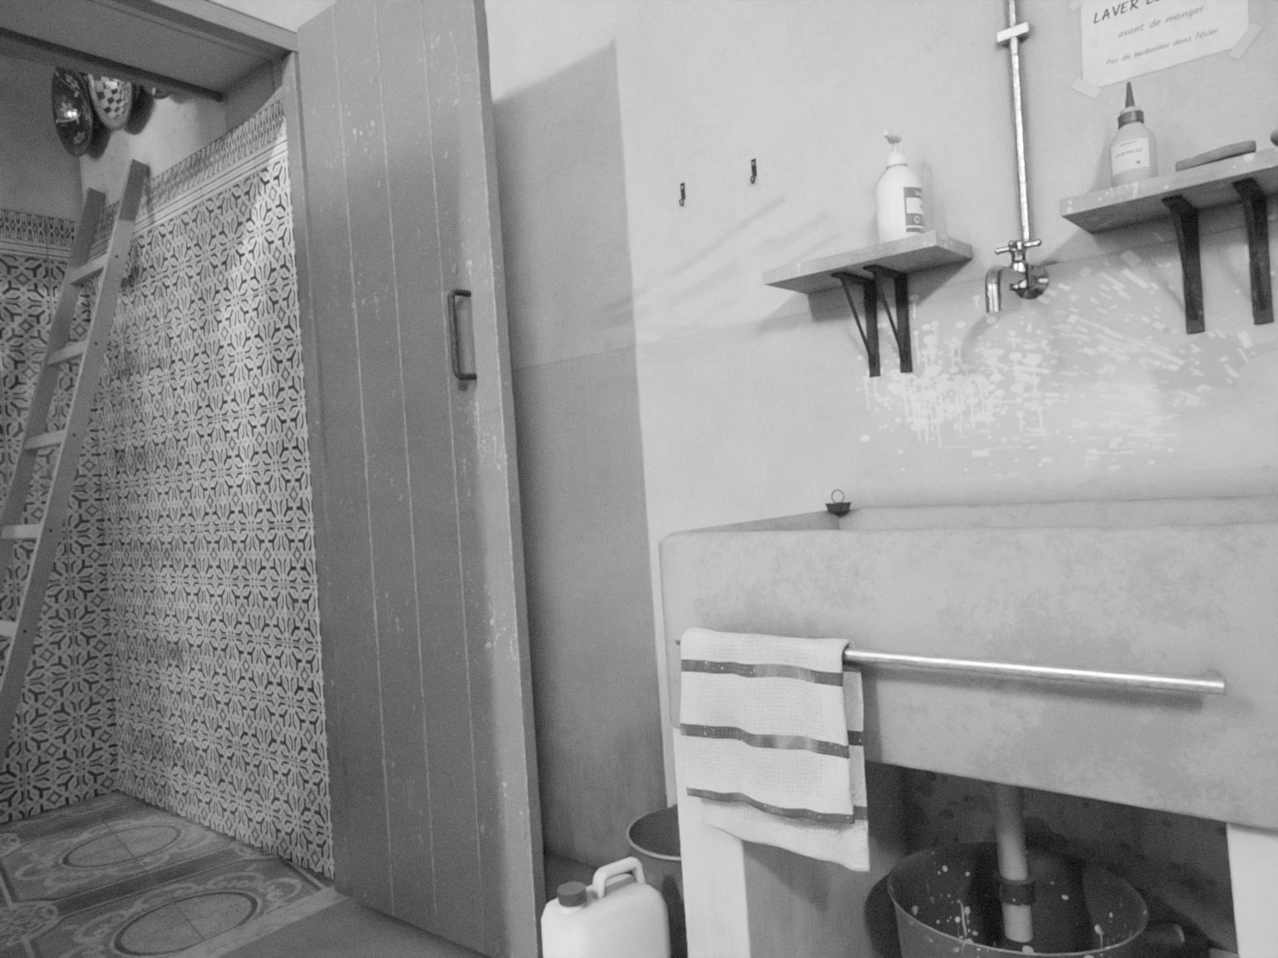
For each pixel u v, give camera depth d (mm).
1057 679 908
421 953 1831
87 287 3067
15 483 2736
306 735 2267
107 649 3053
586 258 2119
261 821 2429
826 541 1122
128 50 2173
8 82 2947
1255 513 1251
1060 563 946
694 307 1922
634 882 1544
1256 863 870
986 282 1337
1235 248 1302
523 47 2228
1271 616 833
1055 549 949
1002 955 1125
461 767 1801
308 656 2247
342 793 2111
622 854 2111
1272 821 840
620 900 1483
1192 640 873
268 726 2390
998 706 993
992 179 1516
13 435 2887
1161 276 1361
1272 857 862
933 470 1595
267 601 2370
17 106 2961
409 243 1845
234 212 2401
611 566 2099
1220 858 1343
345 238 1985
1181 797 885
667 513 1986
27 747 2870
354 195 1958
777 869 1316
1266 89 1277
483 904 1773
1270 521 1241
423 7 1786
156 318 2734
